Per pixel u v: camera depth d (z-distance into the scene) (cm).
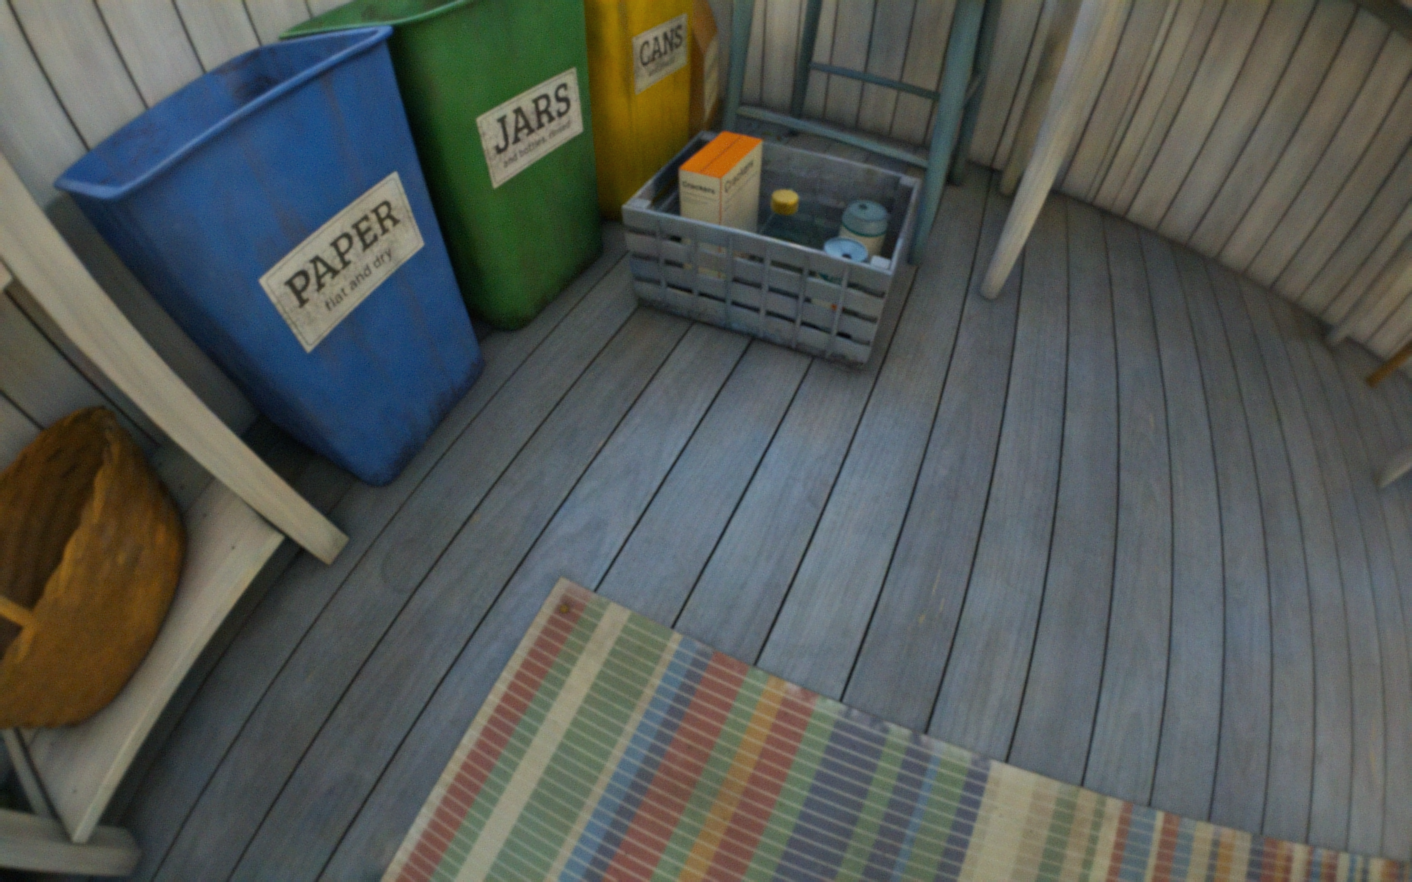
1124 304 81.4
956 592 53.9
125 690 36.1
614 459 63.7
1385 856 28.5
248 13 42.8
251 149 30.8
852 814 41.9
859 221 69.8
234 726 44.2
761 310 69.0
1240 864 33.7
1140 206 94.8
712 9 106.6
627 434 65.7
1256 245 84.2
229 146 29.1
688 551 57.1
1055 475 61.8
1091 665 48.5
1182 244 95.0
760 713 47.3
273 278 37.4
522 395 69.4
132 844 33.9
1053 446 64.3
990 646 50.4
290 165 34.6
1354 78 49.6
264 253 35.7
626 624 52.2
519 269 69.4
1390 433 65.5
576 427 66.4
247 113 28.6
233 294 34.5
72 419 36.9
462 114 49.0
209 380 58.8
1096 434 65.4
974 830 40.2
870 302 61.0
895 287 81.4
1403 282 64.9
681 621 52.9
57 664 27.4
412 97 45.8
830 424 66.4
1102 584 53.5
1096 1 42.3
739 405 68.1
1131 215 97.4
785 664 50.3
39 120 27.3
